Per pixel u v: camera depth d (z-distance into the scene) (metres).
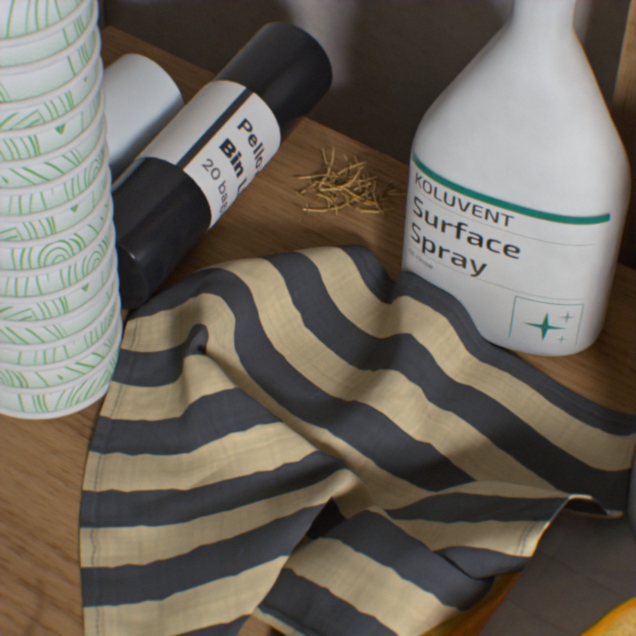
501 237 0.852
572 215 0.831
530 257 0.854
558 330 0.885
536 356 0.905
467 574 0.758
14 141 0.744
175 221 0.905
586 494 0.843
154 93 0.965
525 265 0.859
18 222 0.772
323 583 0.768
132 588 0.801
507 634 0.791
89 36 0.734
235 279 0.890
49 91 0.732
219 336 0.870
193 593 0.790
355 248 0.935
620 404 0.885
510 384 0.880
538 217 0.835
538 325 0.885
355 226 0.965
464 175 0.838
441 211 0.860
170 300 0.900
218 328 0.867
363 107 1.123
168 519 0.827
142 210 0.896
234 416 0.837
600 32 0.979
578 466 0.855
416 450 0.849
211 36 1.165
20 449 0.855
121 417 0.868
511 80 0.799
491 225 0.849
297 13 1.106
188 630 0.779
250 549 0.795
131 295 0.904
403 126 1.113
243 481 0.836
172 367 0.883
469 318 0.894
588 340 0.898
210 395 0.839
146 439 0.859
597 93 0.814
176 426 0.859
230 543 0.801
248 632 0.789
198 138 0.932
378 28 1.074
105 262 0.825
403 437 0.852
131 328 0.905
